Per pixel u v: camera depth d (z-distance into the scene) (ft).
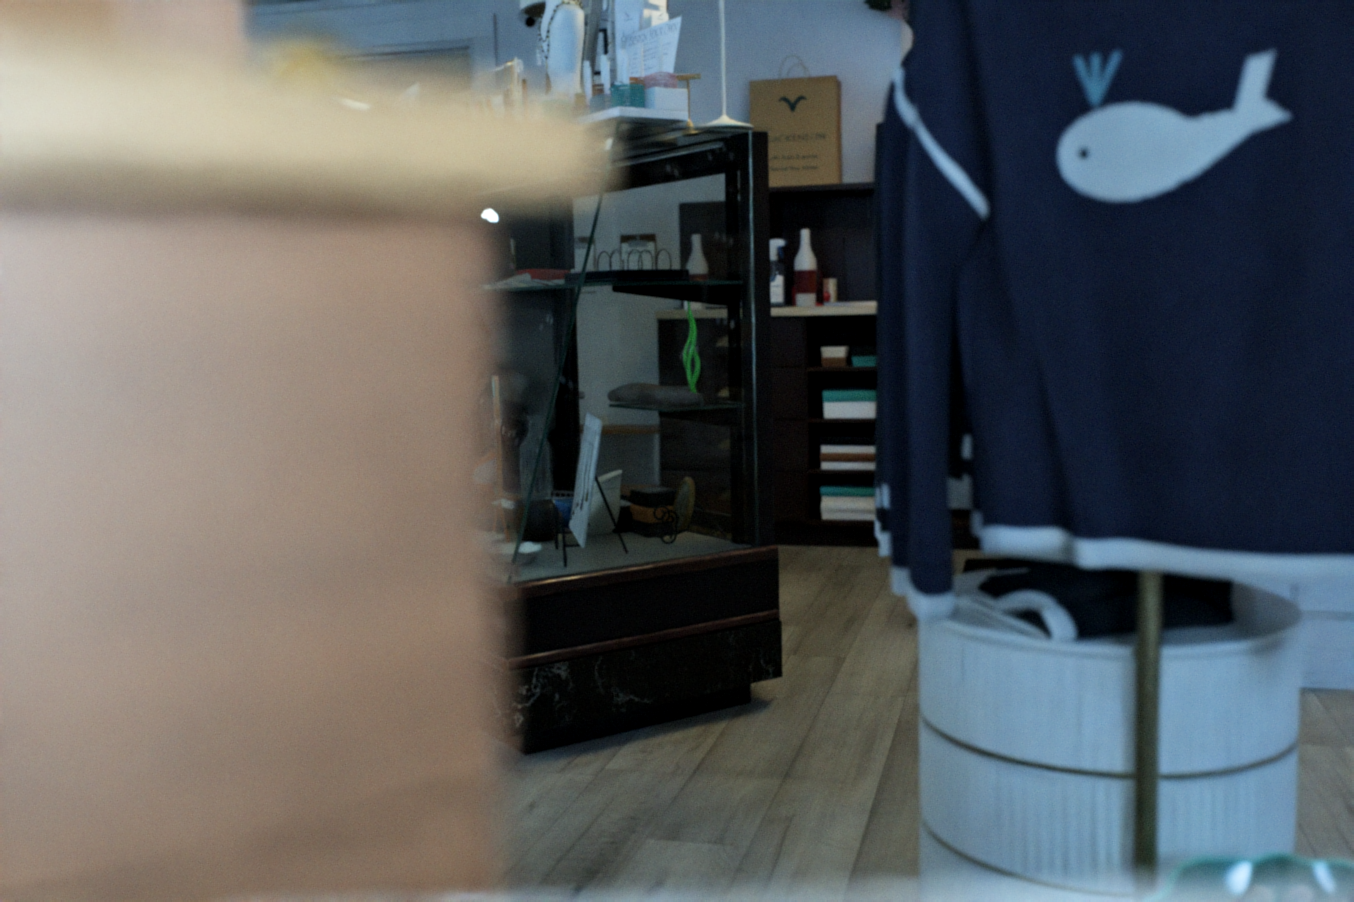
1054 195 4.484
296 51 1.137
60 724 0.873
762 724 9.345
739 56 16.862
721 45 9.375
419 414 1.030
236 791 0.954
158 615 0.910
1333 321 4.042
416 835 1.054
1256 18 4.099
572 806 7.877
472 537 1.069
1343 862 4.480
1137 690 4.660
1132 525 4.537
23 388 0.844
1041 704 4.872
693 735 9.139
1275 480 4.206
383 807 1.033
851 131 16.603
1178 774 4.770
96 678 0.886
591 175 1.045
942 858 5.354
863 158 16.601
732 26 16.843
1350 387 4.068
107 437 0.880
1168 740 4.753
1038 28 4.417
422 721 1.050
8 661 0.849
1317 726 9.019
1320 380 4.094
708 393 16.177
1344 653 9.827
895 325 4.837
